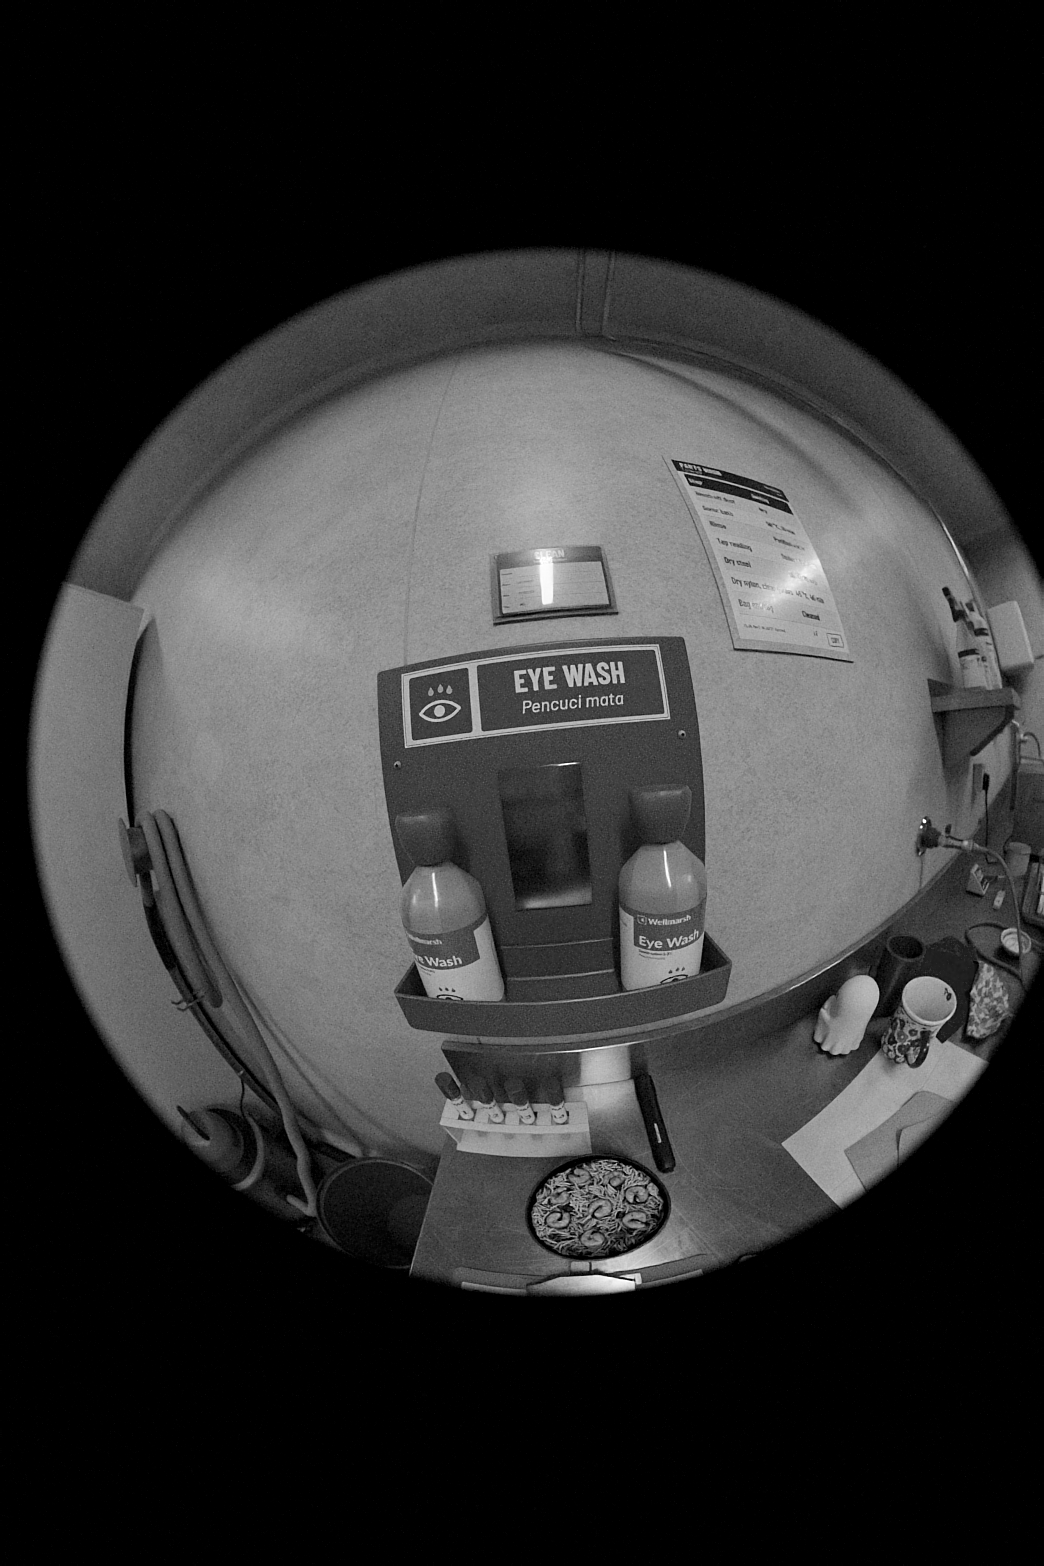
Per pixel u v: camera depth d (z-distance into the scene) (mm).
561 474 237
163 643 238
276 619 242
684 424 228
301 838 253
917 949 152
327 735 248
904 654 242
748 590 239
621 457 235
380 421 225
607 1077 243
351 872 254
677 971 172
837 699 246
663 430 230
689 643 245
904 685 244
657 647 237
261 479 224
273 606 241
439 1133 279
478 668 238
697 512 235
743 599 240
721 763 249
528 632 245
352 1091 275
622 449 234
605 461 235
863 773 250
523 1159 132
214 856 255
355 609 243
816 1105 94
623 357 212
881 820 252
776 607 239
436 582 243
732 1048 243
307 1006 264
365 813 251
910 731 247
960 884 224
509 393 225
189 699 245
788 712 247
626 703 239
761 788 250
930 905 240
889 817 252
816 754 249
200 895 259
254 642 243
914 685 244
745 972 259
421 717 240
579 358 215
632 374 219
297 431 216
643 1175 86
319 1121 295
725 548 237
